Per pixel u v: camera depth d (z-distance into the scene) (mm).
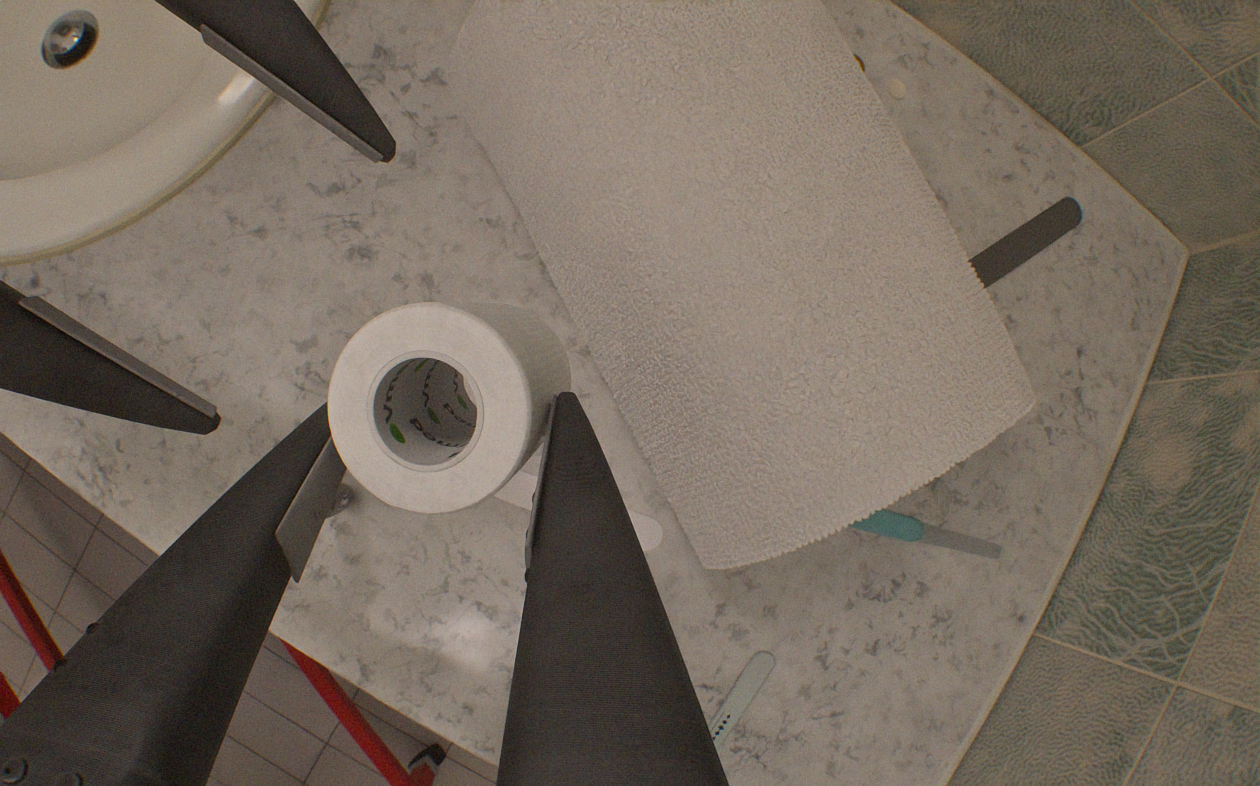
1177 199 443
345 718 1051
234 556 120
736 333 314
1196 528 360
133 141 385
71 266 387
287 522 130
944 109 455
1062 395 456
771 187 313
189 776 93
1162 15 327
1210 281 443
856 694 431
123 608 108
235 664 110
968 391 317
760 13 325
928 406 311
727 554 343
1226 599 315
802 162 318
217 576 115
